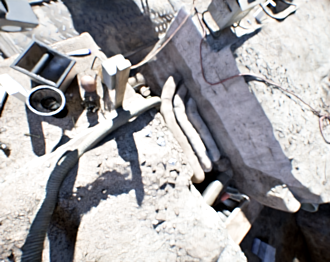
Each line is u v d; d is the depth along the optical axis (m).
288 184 1.127
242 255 0.789
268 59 1.081
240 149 1.320
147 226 0.630
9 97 0.592
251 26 1.354
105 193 0.584
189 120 1.427
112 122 0.566
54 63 0.673
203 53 1.144
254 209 1.516
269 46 1.107
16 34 1.344
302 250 2.366
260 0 0.968
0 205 0.445
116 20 1.755
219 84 1.149
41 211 0.439
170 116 1.278
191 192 0.837
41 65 0.581
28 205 0.464
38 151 0.597
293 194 1.136
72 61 0.612
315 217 2.210
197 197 0.858
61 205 0.495
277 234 2.210
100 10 1.701
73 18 1.566
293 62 1.247
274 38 1.150
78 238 0.532
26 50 0.556
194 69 1.271
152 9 1.994
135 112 0.622
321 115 1.267
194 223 0.677
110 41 1.686
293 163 1.064
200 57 1.156
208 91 1.261
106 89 0.747
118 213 0.596
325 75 1.415
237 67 0.988
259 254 1.871
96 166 0.532
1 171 0.547
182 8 1.067
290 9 1.428
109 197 0.592
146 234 0.624
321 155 1.171
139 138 0.651
